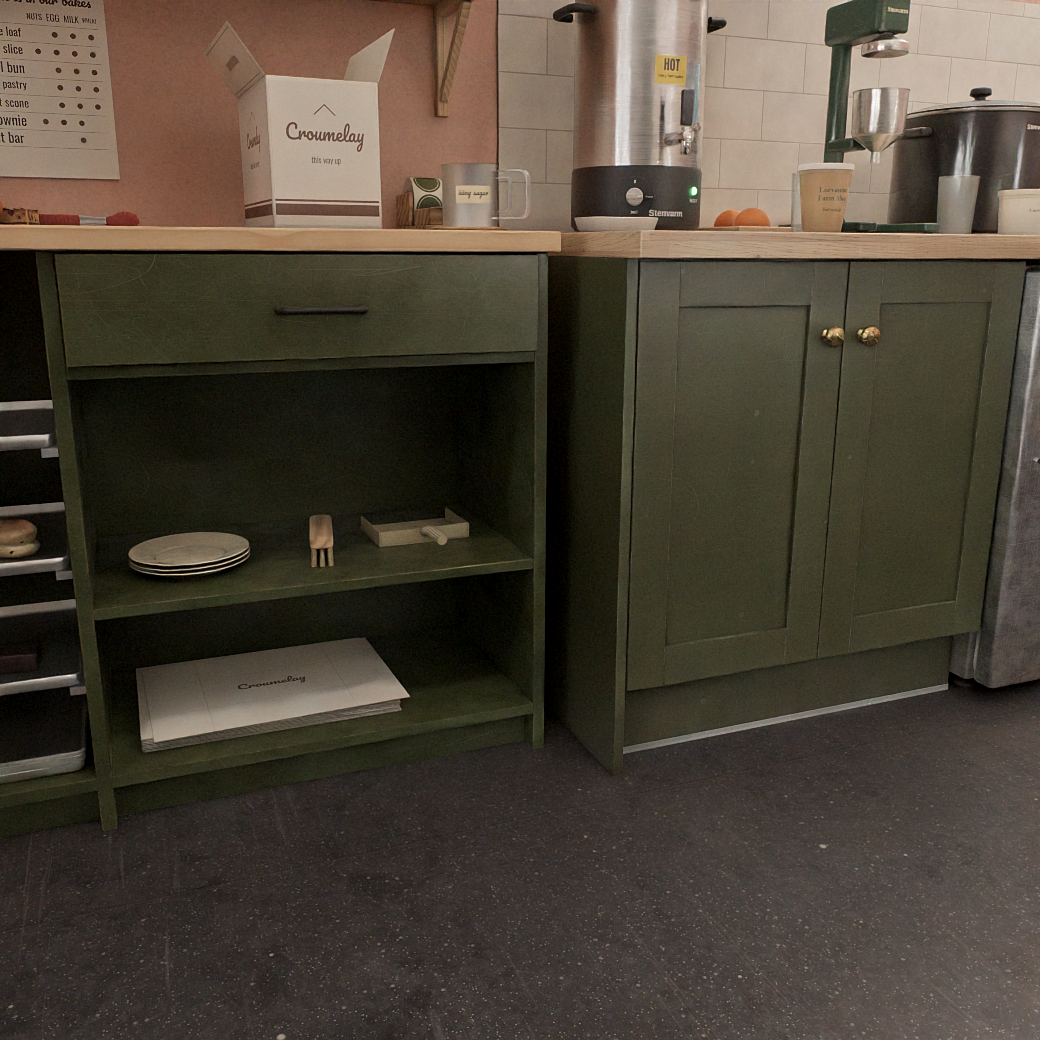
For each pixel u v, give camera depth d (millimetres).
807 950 1294
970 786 1692
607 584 1671
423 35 1854
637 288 1520
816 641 1821
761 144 2157
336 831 1553
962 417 1835
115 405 1794
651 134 1732
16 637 1676
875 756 1791
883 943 1307
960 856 1496
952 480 1862
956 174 1974
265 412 1895
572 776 1719
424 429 2021
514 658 1857
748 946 1301
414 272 1507
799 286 1627
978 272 1759
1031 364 1811
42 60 1636
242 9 1732
